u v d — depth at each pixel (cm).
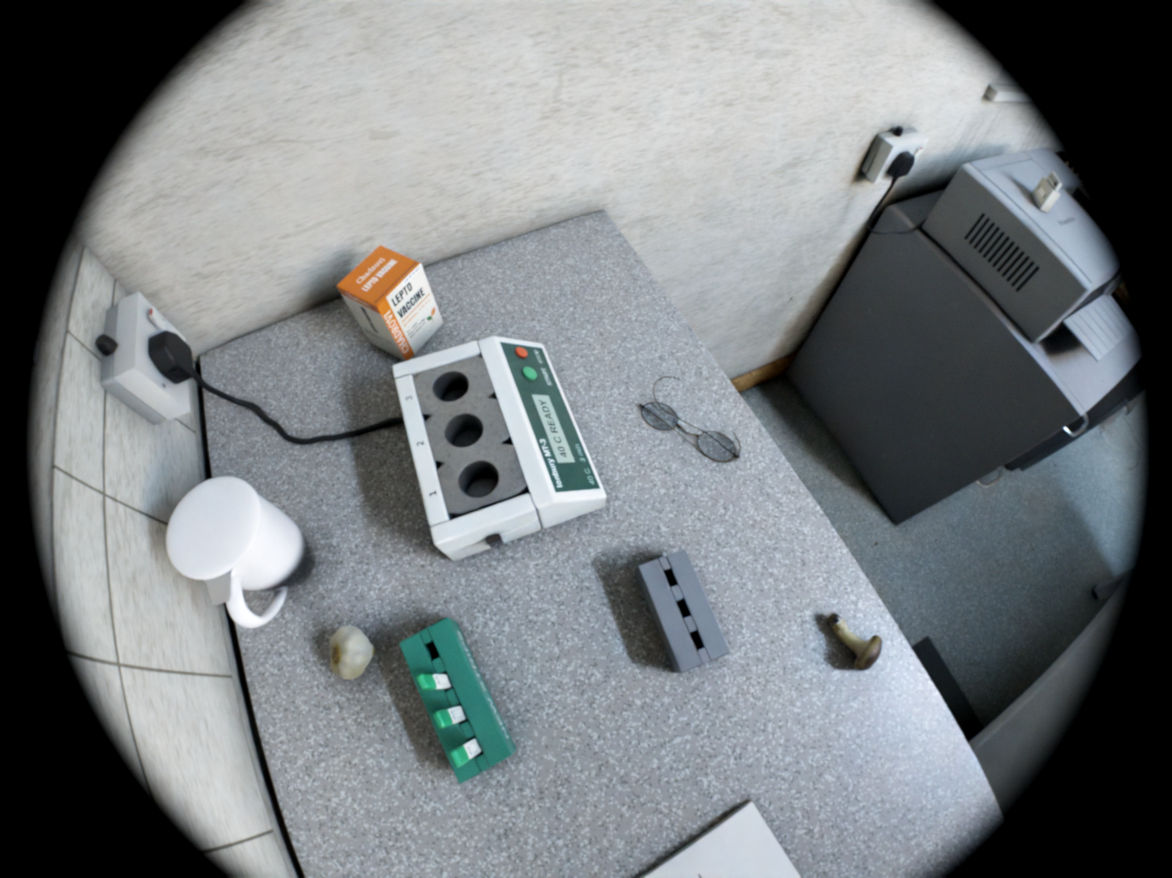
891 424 132.5
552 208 70.7
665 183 75.9
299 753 41.7
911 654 46.0
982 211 87.4
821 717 43.6
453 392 54.3
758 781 41.3
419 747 42.4
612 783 41.4
